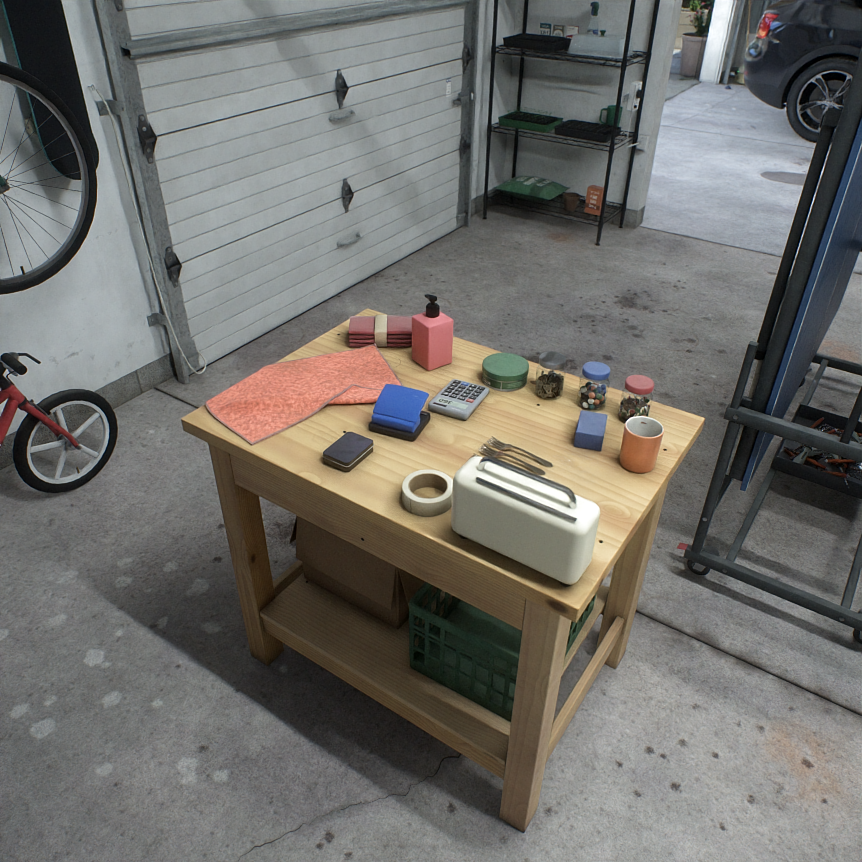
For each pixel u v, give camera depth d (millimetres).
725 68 9403
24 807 1839
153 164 2961
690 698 2109
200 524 2678
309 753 1962
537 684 1479
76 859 1741
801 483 2898
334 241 4052
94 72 2701
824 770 1937
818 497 2830
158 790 1877
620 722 2045
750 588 2450
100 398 2770
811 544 2622
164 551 2565
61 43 2478
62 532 2637
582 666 2194
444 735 1807
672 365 3631
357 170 4015
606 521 1441
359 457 1571
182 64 2921
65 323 2938
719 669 2189
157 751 1963
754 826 1817
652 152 4925
